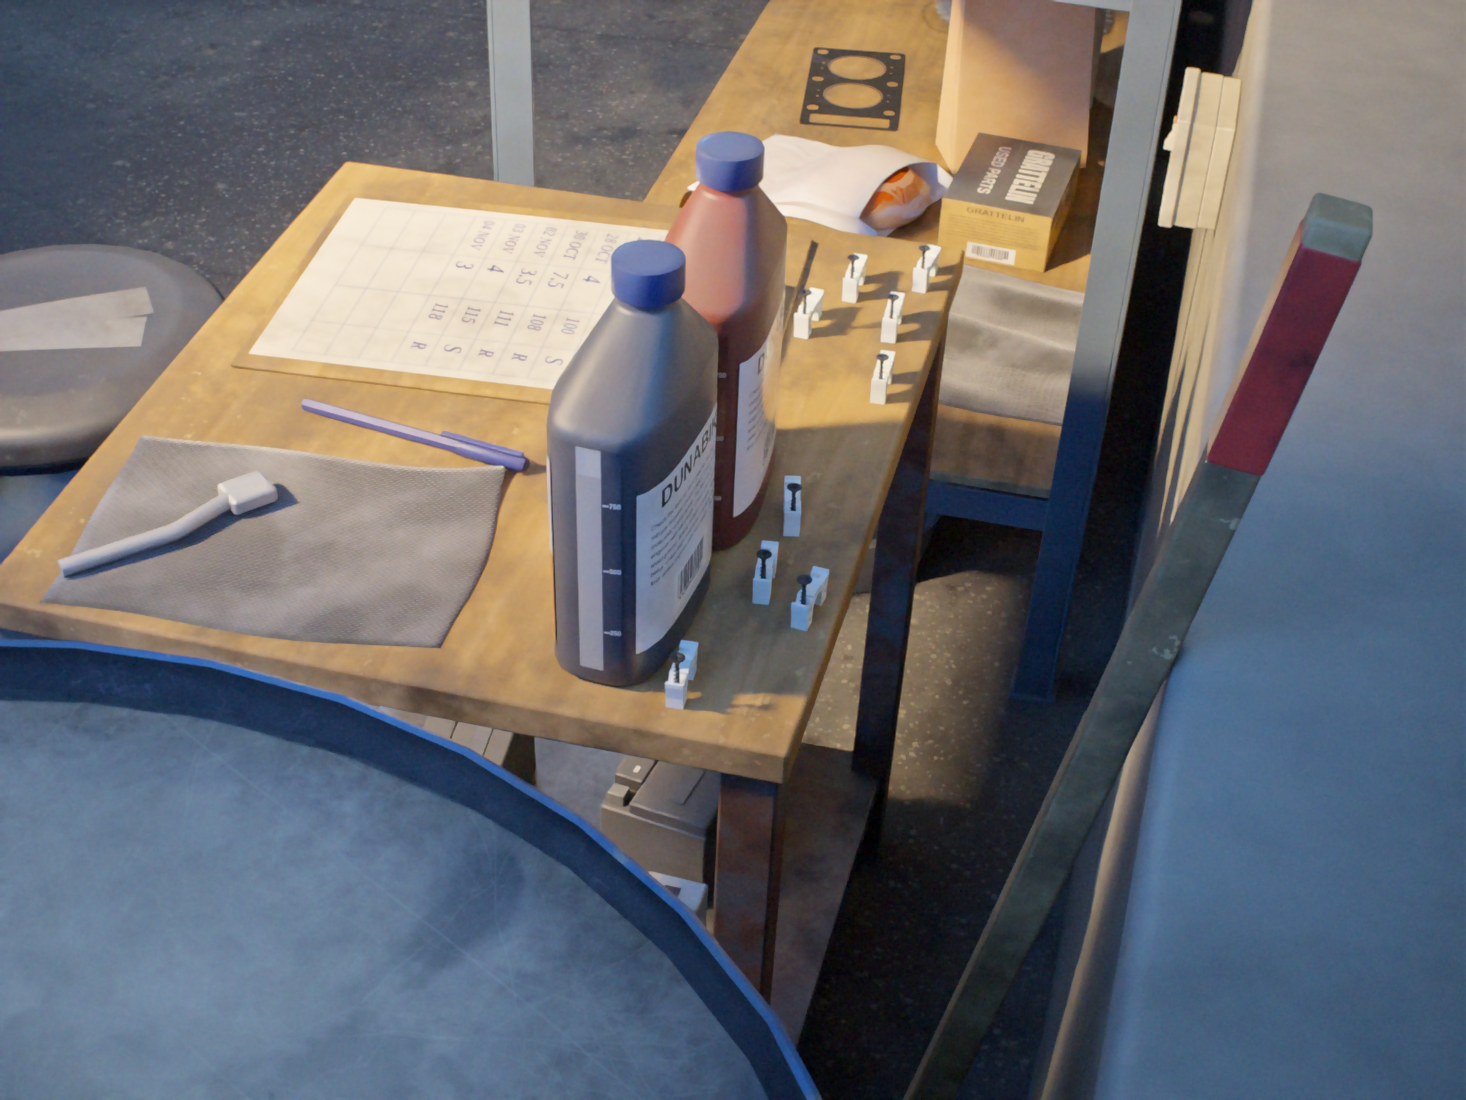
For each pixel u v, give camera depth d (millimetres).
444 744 687
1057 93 2208
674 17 3145
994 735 1922
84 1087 592
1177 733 679
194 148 2780
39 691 726
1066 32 2166
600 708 1036
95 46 3034
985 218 2069
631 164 2767
